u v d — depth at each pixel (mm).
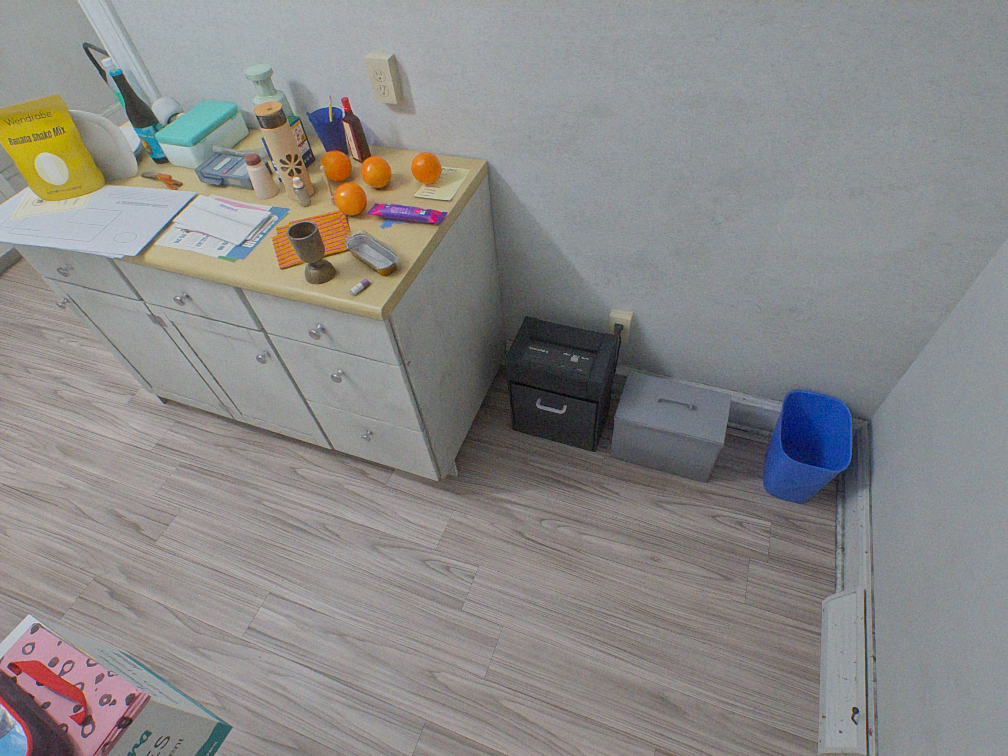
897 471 1536
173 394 2123
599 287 1810
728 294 1654
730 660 1571
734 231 1495
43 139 1470
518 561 1789
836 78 1156
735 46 1176
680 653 1590
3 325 2682
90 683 893
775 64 1175
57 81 3452
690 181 1433
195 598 1785
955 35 1040
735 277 1602
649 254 1646
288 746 1512
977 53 1049
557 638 1637
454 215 1474
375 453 1869
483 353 1955
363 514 1930
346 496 1978
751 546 1769
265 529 1919
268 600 1765
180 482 2061
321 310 1335
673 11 1168
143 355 1949
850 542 1687
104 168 1645
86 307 1812
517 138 1513
